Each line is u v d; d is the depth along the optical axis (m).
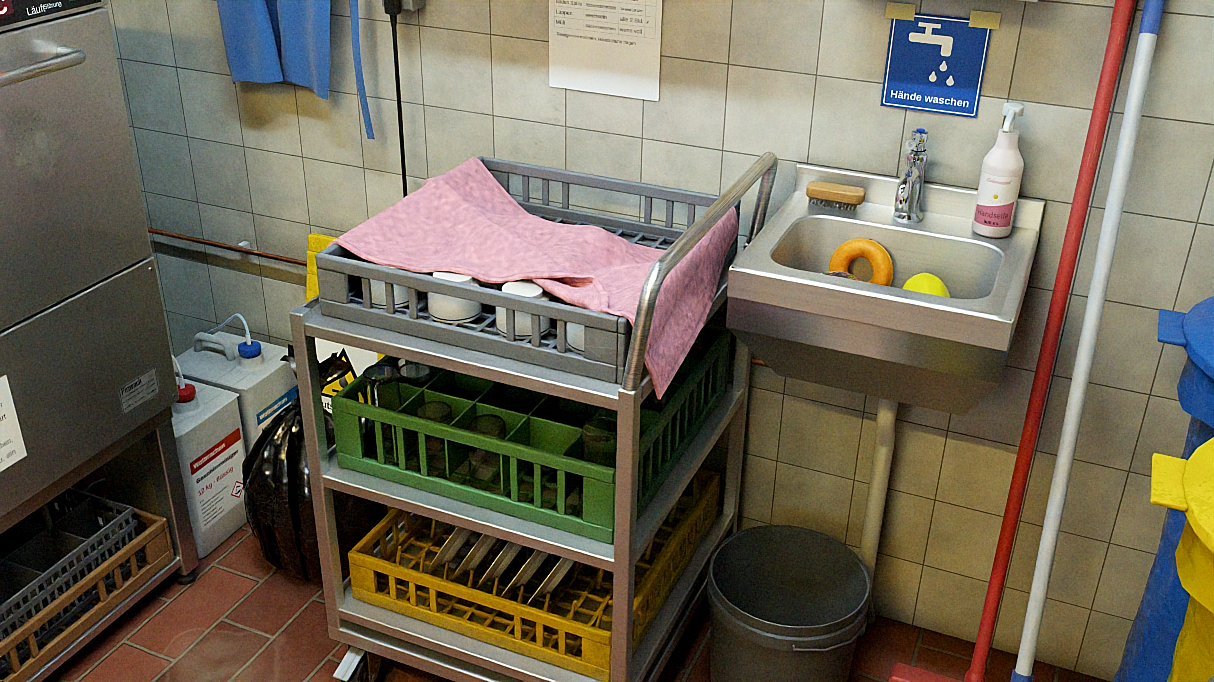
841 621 1.902
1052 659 2.179
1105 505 2.004
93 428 1.982
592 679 1.856
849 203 1.884
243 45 2.245
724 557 2.092
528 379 1.607
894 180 1.896
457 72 2.159
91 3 1.796
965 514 2.122
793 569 2.157
